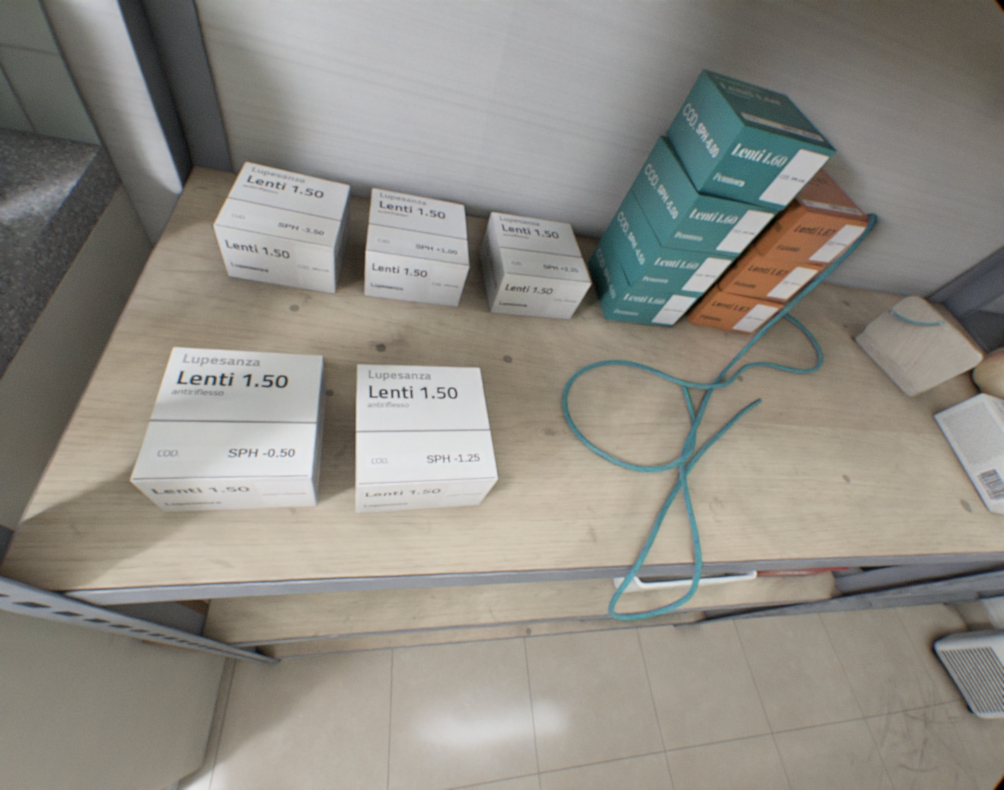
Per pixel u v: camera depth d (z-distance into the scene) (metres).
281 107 0.405
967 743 1.281
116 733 0.519
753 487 0.406
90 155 0.404
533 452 0.363
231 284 0.372
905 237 0.608
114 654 0.501
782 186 0.355
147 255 0.505
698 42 0.390
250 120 0.412
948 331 0.497
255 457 0.251
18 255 0.333
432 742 0.955
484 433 0.300
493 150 0.456
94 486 0.267
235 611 0.578
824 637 1.342
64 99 0.380
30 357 0.346
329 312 0.384
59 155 0.395
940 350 0.508
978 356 0.480
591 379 0.424
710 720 1.129
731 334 0.525
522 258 0.412
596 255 0.501
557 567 0.317
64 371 0.385
